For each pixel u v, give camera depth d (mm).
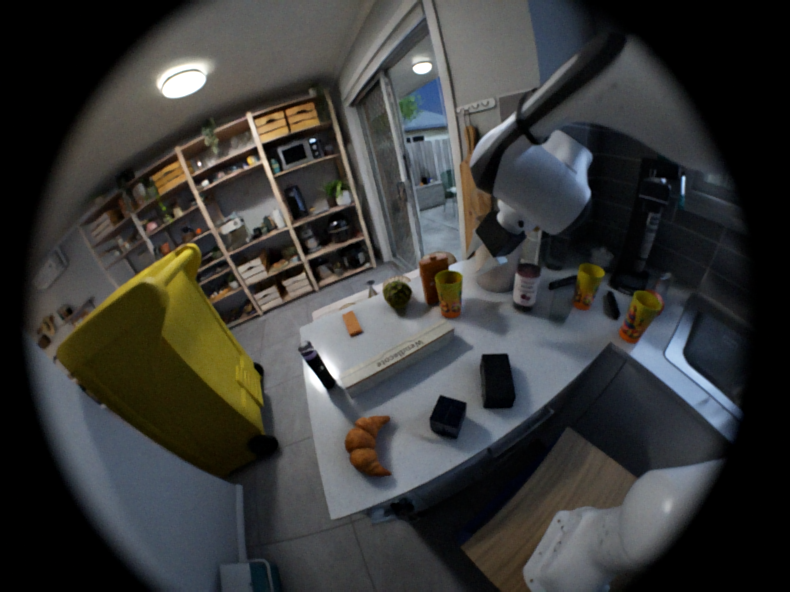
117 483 376
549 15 274
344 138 2459
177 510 563
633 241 520
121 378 598
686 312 391
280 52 999
